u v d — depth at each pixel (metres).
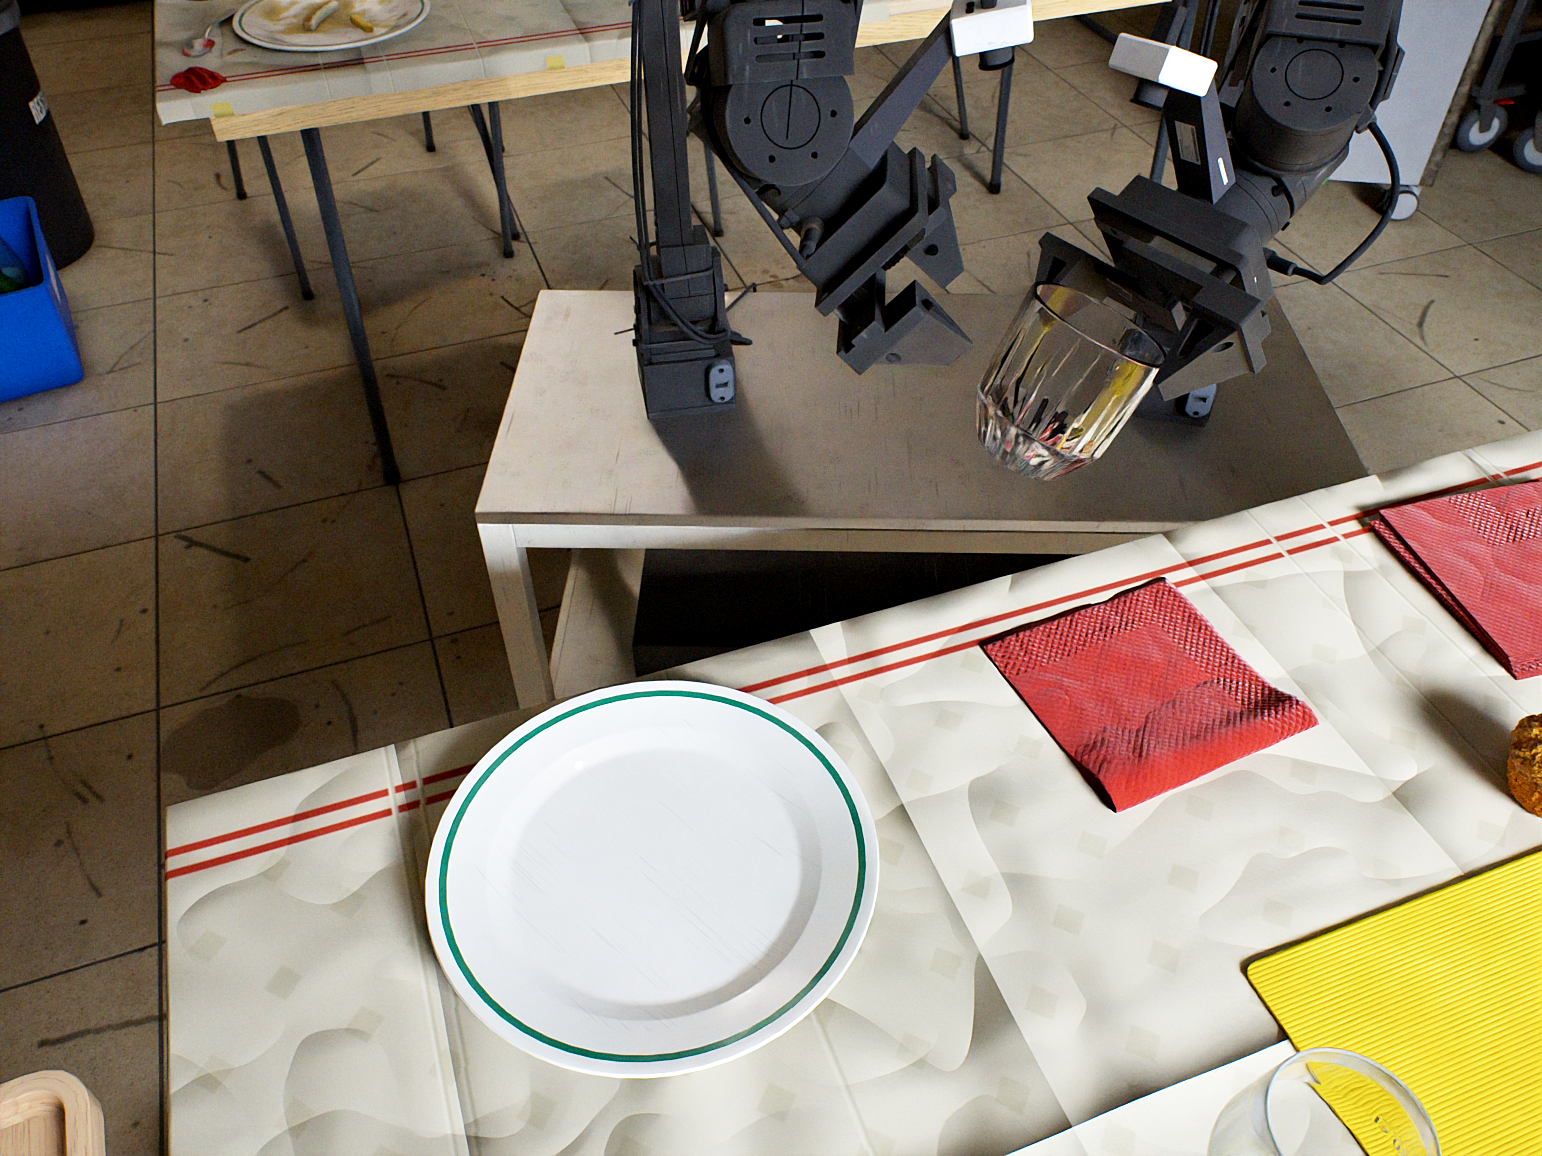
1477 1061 0.654
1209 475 1.233
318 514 2.086
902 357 0.596
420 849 0.752
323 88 1.595
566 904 0.715
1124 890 0.732
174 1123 0.634
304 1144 0.626
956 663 0.862
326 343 2.460
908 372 1.362
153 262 2.692
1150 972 0.694
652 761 0.790
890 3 1.795
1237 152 0.638
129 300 2.576
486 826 0.745
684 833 0.751
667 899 0.718
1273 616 0.895
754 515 1.190
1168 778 0.778
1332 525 0.966
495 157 2.592
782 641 0.876
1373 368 2.394
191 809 0.773
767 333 1.419
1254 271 0.634
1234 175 0.636
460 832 0.737
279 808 0.774
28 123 2.485
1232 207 0.634
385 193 2.918
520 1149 0.624
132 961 1.494
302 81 1.586
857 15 0.563
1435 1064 0.653
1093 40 3.599
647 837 0.748
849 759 0.802
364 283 2.625
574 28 1.718
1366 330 2.490
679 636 1.447
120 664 1.841
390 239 2.760
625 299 1.472
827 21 0.506
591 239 2.760
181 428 2.259
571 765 0.784
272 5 1.737
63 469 2.174
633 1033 0.650
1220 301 0.600
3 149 2.456
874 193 0.596
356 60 1.636
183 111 1.554
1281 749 0.807
